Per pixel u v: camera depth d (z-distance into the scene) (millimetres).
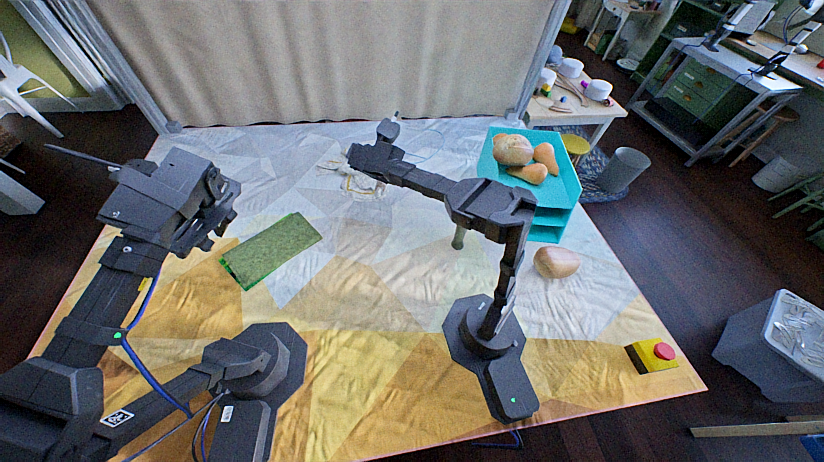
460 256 877
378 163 552
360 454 577
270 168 1061
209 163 357
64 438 248
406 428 608
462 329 702
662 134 3010
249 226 898
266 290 774
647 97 3490
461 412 631
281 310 744
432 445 593
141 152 2376
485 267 859
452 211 437
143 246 311
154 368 647
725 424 1434
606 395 668
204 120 1167
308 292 778
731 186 2561
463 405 639
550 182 915
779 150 2719
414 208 984
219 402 608
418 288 804
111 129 2531
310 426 600
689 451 1358
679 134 2745
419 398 642
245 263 805
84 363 277
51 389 259
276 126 1218
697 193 2477
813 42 2464
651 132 3021
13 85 2153
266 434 580
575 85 2370
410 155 1154
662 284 1904
